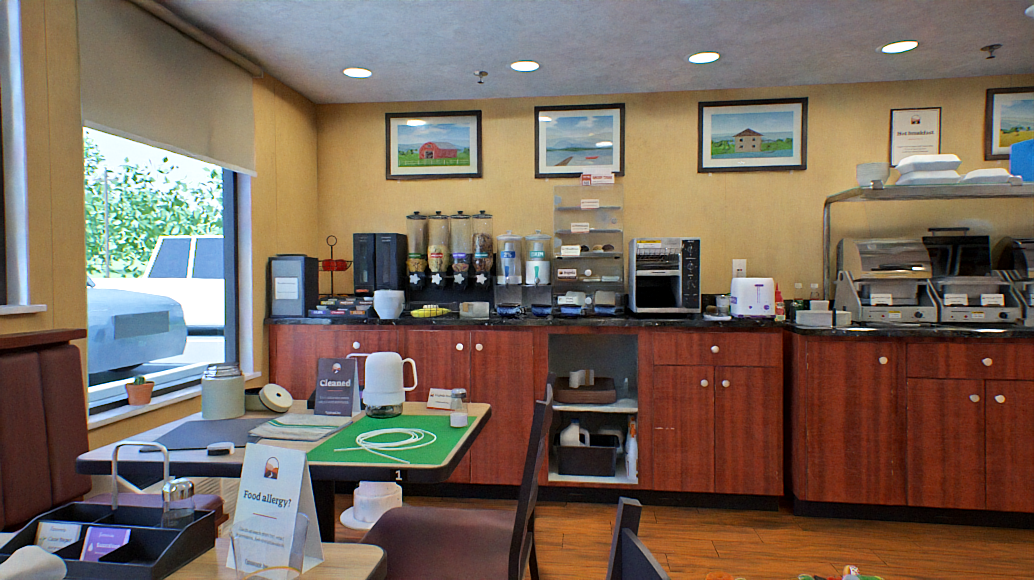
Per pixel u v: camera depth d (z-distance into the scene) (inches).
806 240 136.83
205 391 64.49
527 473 51.11
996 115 131.77
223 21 101.18
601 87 136.44
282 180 132.57
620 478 122.31
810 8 97.17
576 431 125.89
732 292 121.74
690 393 116.40
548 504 121.69
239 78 115.95
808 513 115.96
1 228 73.00
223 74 110.97
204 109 105.12
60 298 77.78
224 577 31.04
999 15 101.54
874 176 120.45
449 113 144.48
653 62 120.64
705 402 116.12
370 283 139.23
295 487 31.17
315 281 129.73
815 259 136.70
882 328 111.31
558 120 142.09
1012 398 108.43
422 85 134.51
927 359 109.81
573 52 114.87
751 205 138.00
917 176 120.07
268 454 32.32
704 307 138.74
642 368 118.06
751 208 138.01
